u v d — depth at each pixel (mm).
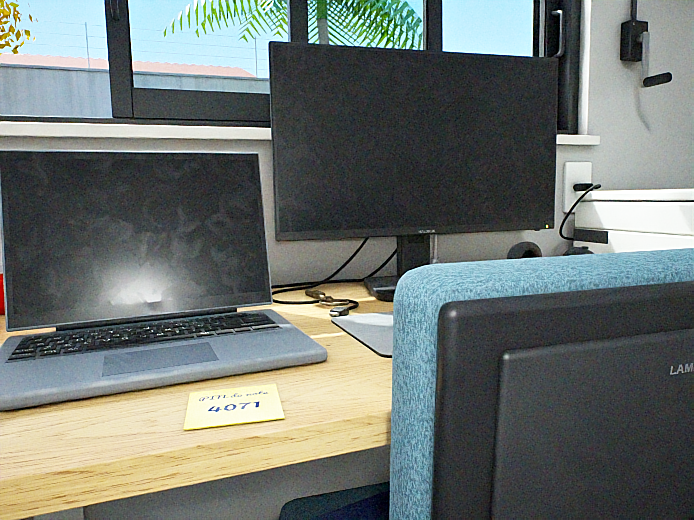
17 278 625
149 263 684
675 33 1348
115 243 671
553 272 332
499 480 317
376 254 1116
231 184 738
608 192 1111
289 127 845
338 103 863
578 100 1300
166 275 690
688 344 339
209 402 442
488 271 323
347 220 888
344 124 870
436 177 926
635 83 1318
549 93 972
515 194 974
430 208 929
